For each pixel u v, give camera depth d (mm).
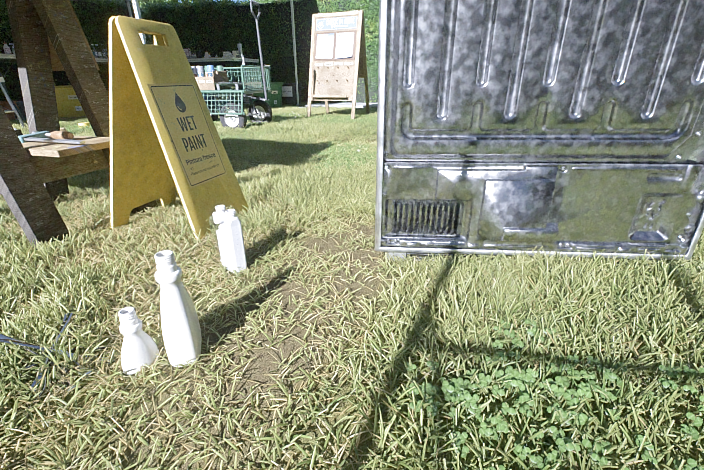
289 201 1383
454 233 913
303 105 6130
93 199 1420
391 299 728
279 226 1136
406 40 744
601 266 857
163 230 1148
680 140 766
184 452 474
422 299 766
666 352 627
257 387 573
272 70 6607
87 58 1214
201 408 538
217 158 1214
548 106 765
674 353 588
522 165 823
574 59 725
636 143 776
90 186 1637
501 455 464
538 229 857
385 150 846
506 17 707
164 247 978
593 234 872
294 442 458
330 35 3938
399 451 458
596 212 850
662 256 860
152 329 679
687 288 756
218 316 737
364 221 1229
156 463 461
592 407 529
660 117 752
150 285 836
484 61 748
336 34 3914
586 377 522
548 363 570
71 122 3958
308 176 1734
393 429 457
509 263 863
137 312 733
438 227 906
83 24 5804
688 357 577
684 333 606
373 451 472
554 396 508
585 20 697
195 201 1098
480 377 540
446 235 917
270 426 508
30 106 1281
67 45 1159
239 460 463
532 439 451
